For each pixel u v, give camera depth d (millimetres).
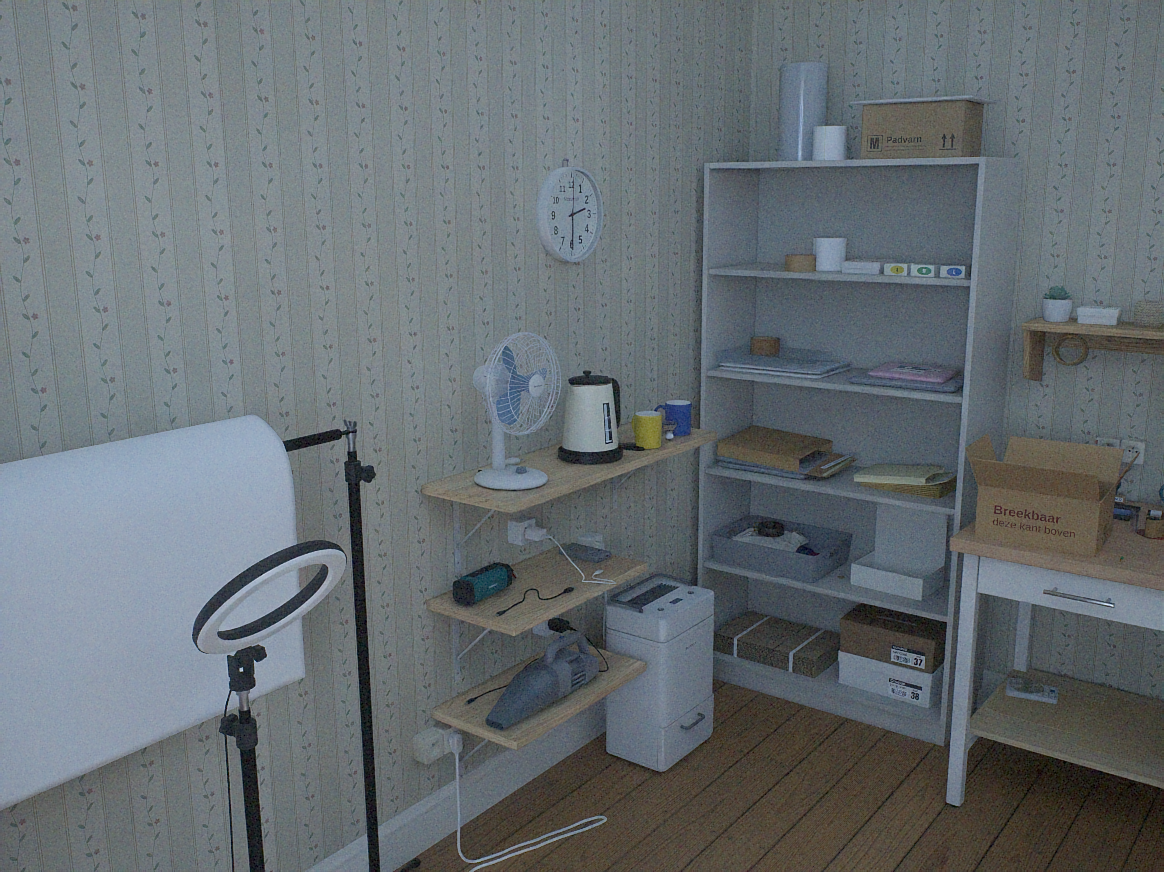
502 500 2634
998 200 3187
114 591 1847
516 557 3129
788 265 3513
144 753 2244
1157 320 3085
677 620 3260
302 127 2359
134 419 2133
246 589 1594
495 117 2832
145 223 2099
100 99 1999
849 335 3752
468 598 2792
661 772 3336
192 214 2176
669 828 3045
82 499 1796
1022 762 3376
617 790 3239
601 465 2956
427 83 2629
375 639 2726
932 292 3553
